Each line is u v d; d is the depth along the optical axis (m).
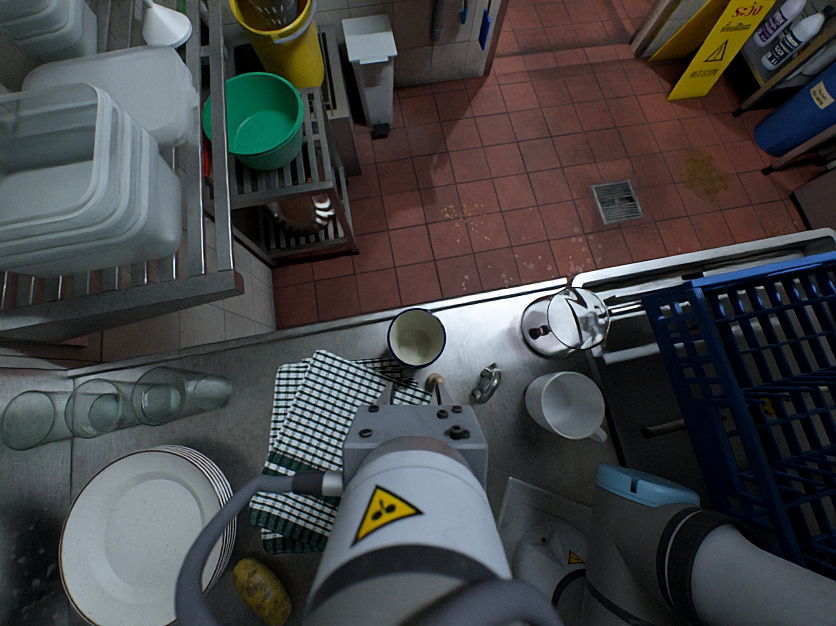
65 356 0.482
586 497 0.453
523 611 0.061
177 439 0.460
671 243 1.500
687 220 1.531
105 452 0.453
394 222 1.494
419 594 0.063
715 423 0.430
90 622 0.363
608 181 1.573
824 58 1.454
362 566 0.072
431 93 1.677
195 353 0.479
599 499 0.304
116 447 0.455
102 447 0.454
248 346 0.494
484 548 0.081
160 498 0.414
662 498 0.265
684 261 0.609
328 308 1.391
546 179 1.567
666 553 0.232
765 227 1.533
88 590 0.375
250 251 1.243
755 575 0.192
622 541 0.268
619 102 1.693
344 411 0.438
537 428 0.474
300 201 1.091
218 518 0.116
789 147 1.562
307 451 0.423
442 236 1.483
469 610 0.054
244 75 0.893
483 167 1.576
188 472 0.410
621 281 0.662
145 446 0.456
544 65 1.741
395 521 0.082
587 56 1.765
